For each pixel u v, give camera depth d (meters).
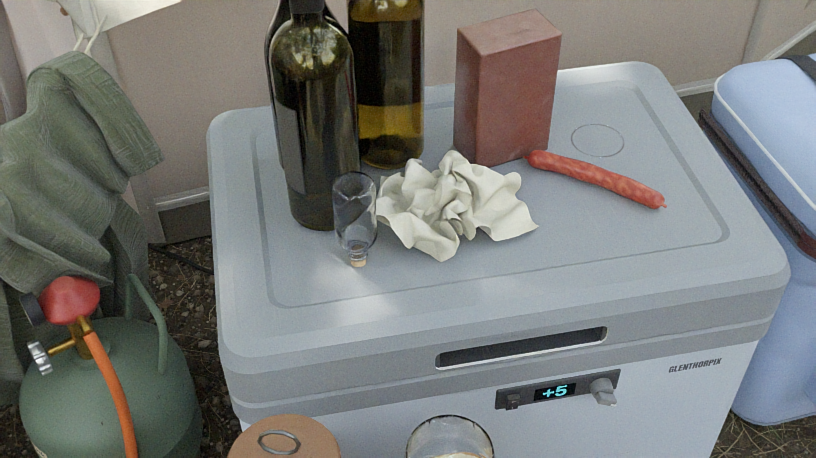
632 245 0.888
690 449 1.070
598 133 1.014
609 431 1.003
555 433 0.983
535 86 0.919
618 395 0.954
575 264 0.866
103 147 1.017
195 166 1.403
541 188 0.948
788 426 1.241
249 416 0.849
